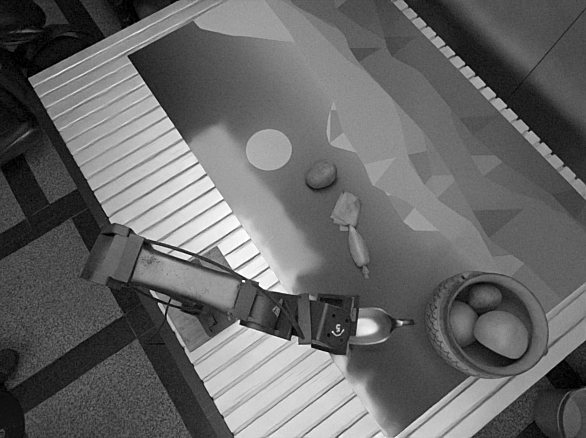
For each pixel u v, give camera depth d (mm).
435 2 1238
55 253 1938
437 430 885
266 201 1051
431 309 822
